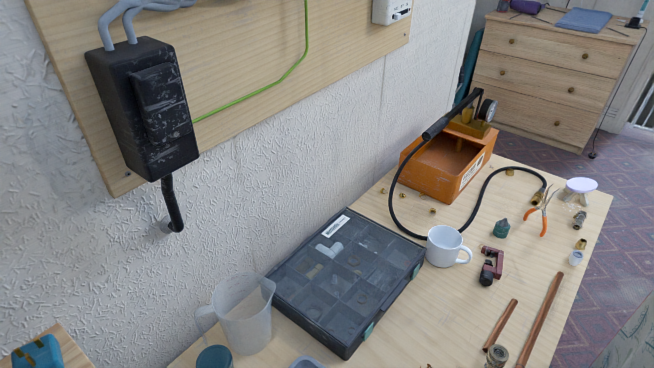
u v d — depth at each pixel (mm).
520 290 977
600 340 1760
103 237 628
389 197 1178
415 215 1186
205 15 597
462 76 1853
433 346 862
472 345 864
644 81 2849
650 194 2540
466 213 1193
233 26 644
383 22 921
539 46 2685
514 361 837
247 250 944
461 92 3234
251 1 652
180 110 524
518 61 2812
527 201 1236
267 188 910
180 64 596
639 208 2436
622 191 2563
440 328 896
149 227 690
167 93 500
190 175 716
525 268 1030
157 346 828
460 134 1324
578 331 1793
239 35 660
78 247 602
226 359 773
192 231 776
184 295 831
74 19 467
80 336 669
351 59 943
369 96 1113
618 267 2079
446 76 1515
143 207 664
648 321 721
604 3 2787
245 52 684
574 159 2841
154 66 489
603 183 2627
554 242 1102
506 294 967
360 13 899
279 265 955
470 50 3041
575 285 989
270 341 870
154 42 510
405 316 919
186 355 846
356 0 869
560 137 2882
